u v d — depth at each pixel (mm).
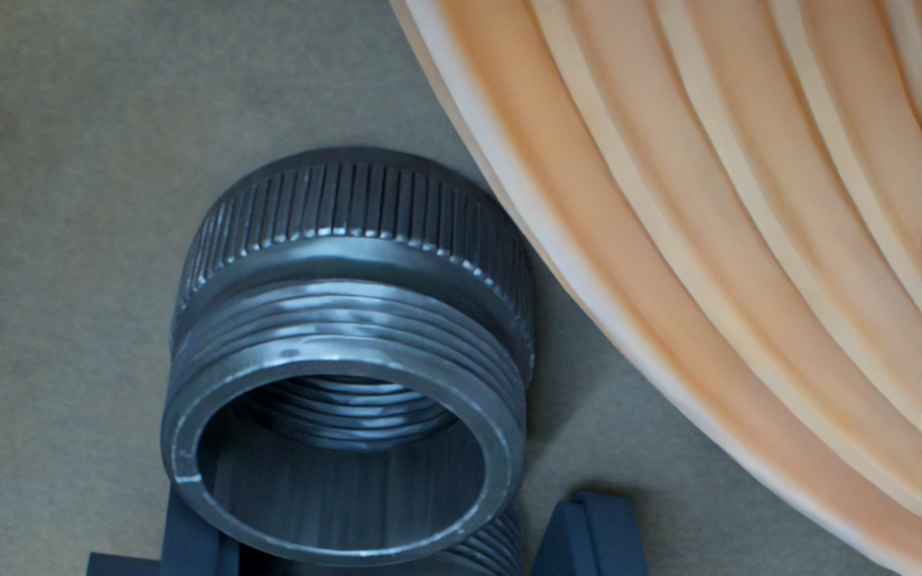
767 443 118
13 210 119
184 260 126
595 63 85
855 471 122
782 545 165
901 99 88
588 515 144
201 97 110
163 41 105
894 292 104
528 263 127
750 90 88
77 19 103
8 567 167
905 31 82
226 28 104
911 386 112
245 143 115
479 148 92
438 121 113
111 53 106
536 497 157
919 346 109
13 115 110
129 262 126
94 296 129
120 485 154
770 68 87
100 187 118
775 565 169
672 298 104
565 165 93
